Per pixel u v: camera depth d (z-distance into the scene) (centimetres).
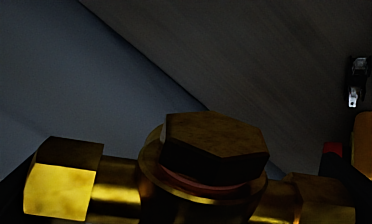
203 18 28.9
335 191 9.4
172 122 8.5
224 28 29.2
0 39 25.5
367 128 31.6
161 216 8.2
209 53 31.4
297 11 27.0
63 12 29.8
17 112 24.7
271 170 43.7
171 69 33.6
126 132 30.6
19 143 24.2
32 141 24.9
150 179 8.1
